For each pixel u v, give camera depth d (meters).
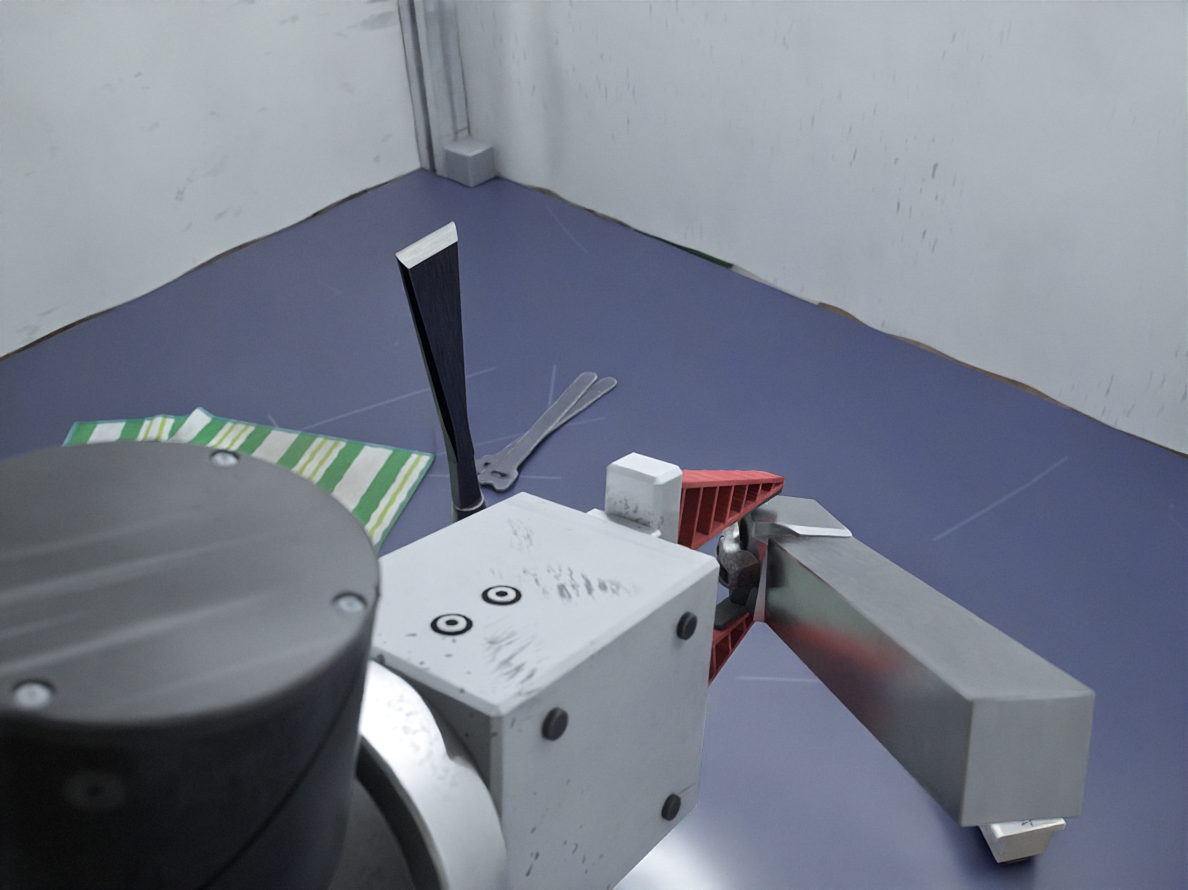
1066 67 0.690
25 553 0.126
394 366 0.879
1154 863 0.527
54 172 0.877
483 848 0.183
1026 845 0.519
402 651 0.197
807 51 0.816
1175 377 0.740
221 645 0.120
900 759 0.217
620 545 0.243
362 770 0.181
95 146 0.891
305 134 1.047
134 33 0.881
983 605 0.662
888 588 0.255
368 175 1.126
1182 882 0.518
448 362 0.543
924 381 0.841
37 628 0.116
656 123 0.960
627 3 0.915
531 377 0.861
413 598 0.216
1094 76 0.682
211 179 0.995
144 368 0.889
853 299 0.909
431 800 0.178
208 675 0.115
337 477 0.772
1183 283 0.703
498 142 1.127
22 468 0.140
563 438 0.800
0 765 0.107
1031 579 0.677
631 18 0.919
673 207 0.998
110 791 0.111
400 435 0.809
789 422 0.807
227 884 0.125
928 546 0.703
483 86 1.101
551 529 0.249
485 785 0.187
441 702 0.189
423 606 0.213
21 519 0.131
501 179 1.138
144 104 0.912
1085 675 0.618
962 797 0.192
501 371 0.869
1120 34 0.659
